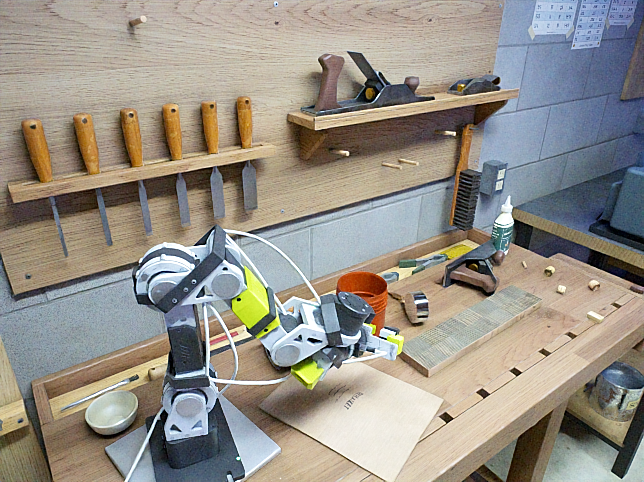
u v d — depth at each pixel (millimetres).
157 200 938
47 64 750
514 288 1217
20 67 731
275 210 1115
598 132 1941
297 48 993
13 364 911
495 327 1069
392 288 1253
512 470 1404
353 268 1345
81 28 759
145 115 865
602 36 1691
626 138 2116
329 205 1208
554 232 1655
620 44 1784
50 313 916
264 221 1108
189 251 652
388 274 1364
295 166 1102
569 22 1543
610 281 1296
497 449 868
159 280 596
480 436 826
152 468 750
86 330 972
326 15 1004
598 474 1734
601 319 1120
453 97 1177
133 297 1006
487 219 1698
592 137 1927
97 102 811
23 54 728
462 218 1461
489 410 879
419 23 1159
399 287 1258
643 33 1816
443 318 1135
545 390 926
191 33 859
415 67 1204
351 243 1333
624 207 1468
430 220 1506
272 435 824
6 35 707
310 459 782
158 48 836
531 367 986
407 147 1295
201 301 622
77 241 878
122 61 810
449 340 1026
